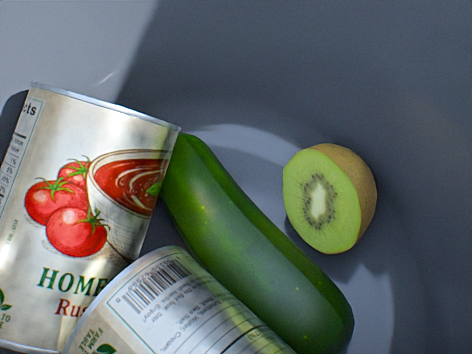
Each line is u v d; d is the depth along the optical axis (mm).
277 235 348
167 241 393
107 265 318
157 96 414
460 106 287
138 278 306
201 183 363
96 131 313
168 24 369
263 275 333
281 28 355
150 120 324
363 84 345
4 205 316
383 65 324
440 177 317
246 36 370
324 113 386
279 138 417
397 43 308
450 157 304
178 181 368
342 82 357
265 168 412
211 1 355
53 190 309
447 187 312
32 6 335
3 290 304
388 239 377
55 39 355
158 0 356
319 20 337
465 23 266
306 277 333
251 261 336
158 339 287
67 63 370
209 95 416
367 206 342
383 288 370
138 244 337
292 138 414
